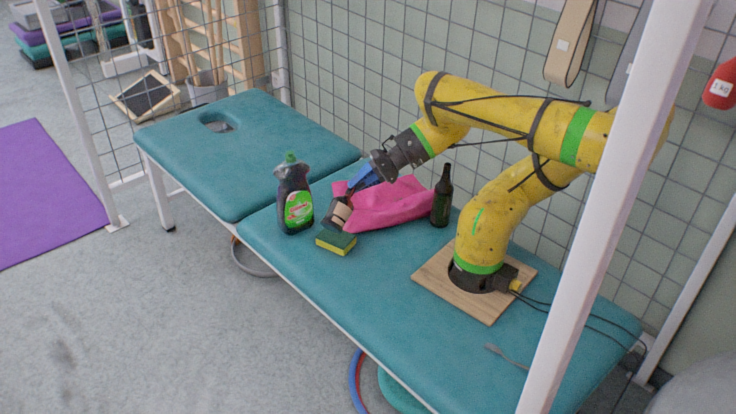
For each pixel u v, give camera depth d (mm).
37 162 2836
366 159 2030
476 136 2007
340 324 1476
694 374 1261
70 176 2747
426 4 1918
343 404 1814
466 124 1281
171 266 2287
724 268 1532
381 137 2416
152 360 1932
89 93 3429
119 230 2453
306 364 1931
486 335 1412
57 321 2056
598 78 1572
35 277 2226
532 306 1475
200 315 2091
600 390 1868
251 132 2151
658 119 493
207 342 1996
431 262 1595
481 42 1816
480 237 1394
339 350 1979
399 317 1454
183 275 2249
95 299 2142
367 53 2251
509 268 1484
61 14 3604
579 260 616
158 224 2488
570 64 1494
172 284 2210
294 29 2550
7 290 2169
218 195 1849
